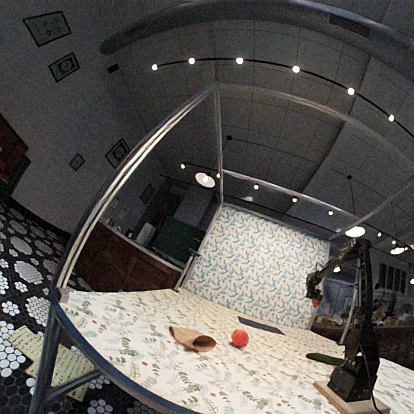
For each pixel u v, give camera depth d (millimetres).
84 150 2308
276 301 1151
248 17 645
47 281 798
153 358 202
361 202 2446
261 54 1310
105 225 1859
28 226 1224
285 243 1419
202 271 1383
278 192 3766
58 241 1889
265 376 216
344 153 1916
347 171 2147
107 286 1461
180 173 5101
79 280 1371
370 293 222
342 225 3468
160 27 895
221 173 1231
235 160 3490
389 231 2324
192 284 1329
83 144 2232
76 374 217
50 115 1286
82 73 1395
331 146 1983
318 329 955
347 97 1157
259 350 409
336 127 1659
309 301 1089
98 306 286
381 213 2200
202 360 264
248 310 1154
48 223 1872
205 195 5050
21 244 779
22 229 996
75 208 2489
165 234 1810
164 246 1734
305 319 1006
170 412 77
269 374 226
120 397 243
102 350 143
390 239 2384
